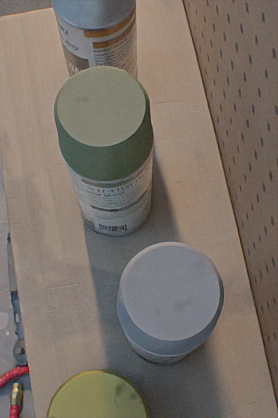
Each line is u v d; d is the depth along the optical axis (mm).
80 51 489
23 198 573
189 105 599
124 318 350
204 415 517
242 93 460
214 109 579
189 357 531
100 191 439
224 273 552
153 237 562
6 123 594
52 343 535
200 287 348
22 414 1008
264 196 450
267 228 458
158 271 351
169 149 586
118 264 555
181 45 618
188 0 607
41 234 563
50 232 563
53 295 547
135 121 377
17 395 998
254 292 544
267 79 388
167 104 600
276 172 407
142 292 347
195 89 604
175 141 589
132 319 343
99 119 378
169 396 522
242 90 459
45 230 564
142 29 624
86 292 548
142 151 404
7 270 1078
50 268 554
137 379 526
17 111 598
